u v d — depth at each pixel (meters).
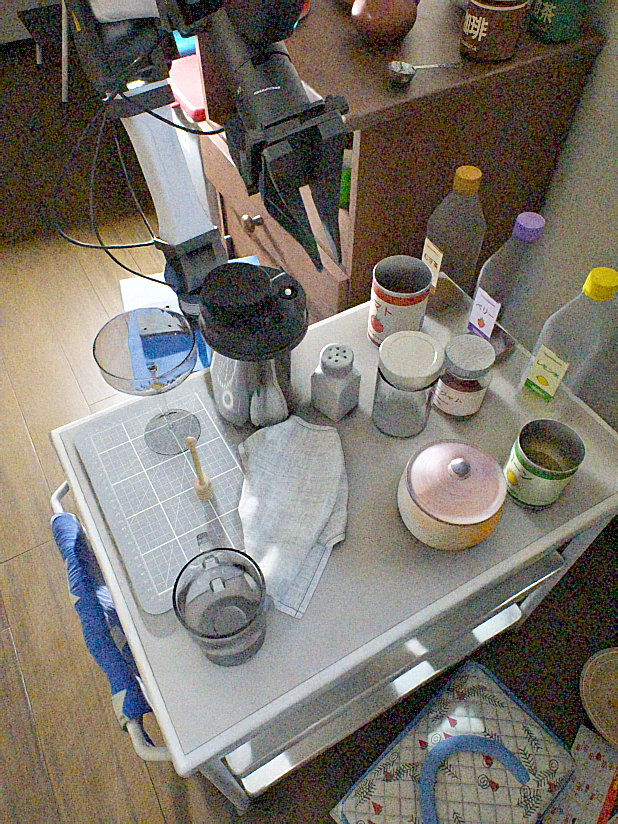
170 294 0.999
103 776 1.077
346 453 0.742
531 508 0.693
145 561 0.655
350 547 0.668
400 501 0.639
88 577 0.721
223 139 1.267
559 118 0.991
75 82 2.621
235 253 1.529
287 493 0.704
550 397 0.730
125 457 0.736
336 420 0.765
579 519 0.689
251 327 0.634
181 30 0.497
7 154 2.283
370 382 0.810
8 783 1.072
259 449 0.728
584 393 1.243
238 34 0.481
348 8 0.974
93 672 1.179
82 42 0.688
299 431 0.758
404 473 0.645
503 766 0.973
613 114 0.950
